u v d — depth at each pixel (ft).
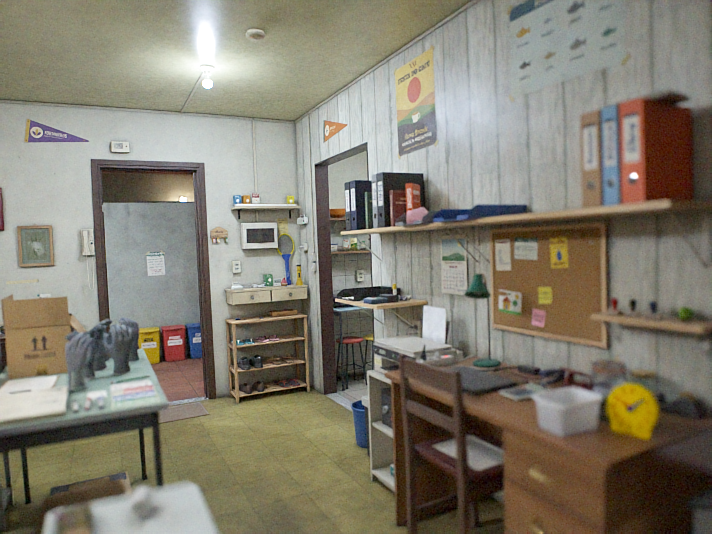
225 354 15.236
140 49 9.851
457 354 8.568
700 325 5.123
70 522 3.871
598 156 5.386
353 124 12.501
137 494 4.230
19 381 7.487
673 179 5.195
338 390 15.505
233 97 13.300
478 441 7.270
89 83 11.655
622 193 5.160
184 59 10.492
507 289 8.004
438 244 9.644
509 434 5.439
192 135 14.649
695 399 5.328
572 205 6.861
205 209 14.836
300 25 9.115
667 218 5.696
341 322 15.374
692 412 5.232
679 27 5.432
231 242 15.245
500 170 8.056
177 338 20.465
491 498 8.582
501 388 6.616
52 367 7.962
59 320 7.980
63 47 9.541
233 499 8.886
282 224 15.964
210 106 14.038
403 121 10.481
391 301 9.973
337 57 10.761
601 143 5.377
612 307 6.394
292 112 15.036
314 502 8.693
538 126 7.310
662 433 4.903
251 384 15.623
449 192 9.256
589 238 6.599
